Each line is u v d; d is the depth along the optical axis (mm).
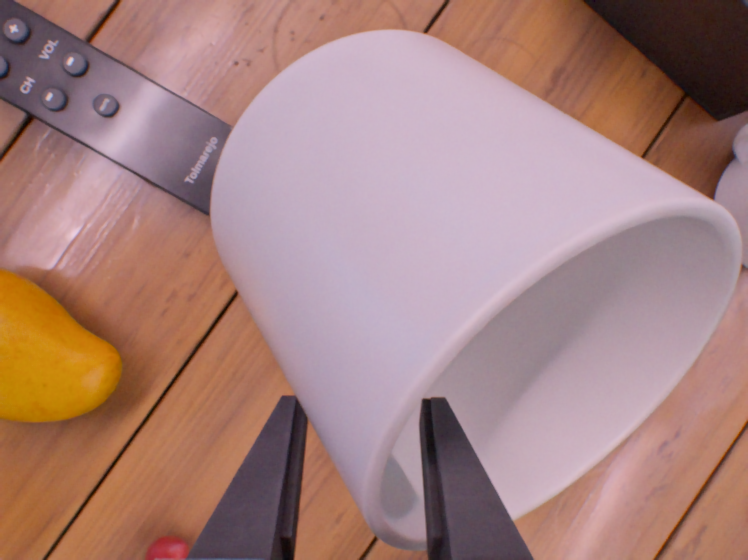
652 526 393
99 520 367
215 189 143
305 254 110
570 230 86
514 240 87
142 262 367
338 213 107
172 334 369
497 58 382
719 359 396
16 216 361
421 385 86
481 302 84
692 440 395
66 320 333
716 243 114
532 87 384
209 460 372
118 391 367
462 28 381
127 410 367
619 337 152
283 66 372
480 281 85
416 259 93
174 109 346
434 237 93
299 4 373
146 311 368
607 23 388
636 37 379
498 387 166
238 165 134
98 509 367
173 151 346
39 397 315
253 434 373
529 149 100
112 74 343
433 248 92
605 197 90
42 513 364
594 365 156
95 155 365
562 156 99
